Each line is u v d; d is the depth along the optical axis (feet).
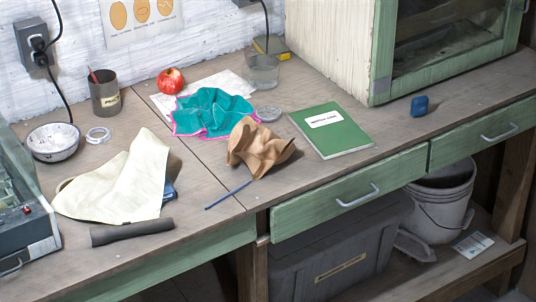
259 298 6.493
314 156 6.214
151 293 7.883
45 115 6.726
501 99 6.793
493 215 8.394
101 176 6.012
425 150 6.485
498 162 8.440
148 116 6.687
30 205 5.280
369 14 6.252
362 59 6.542
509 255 8.307
